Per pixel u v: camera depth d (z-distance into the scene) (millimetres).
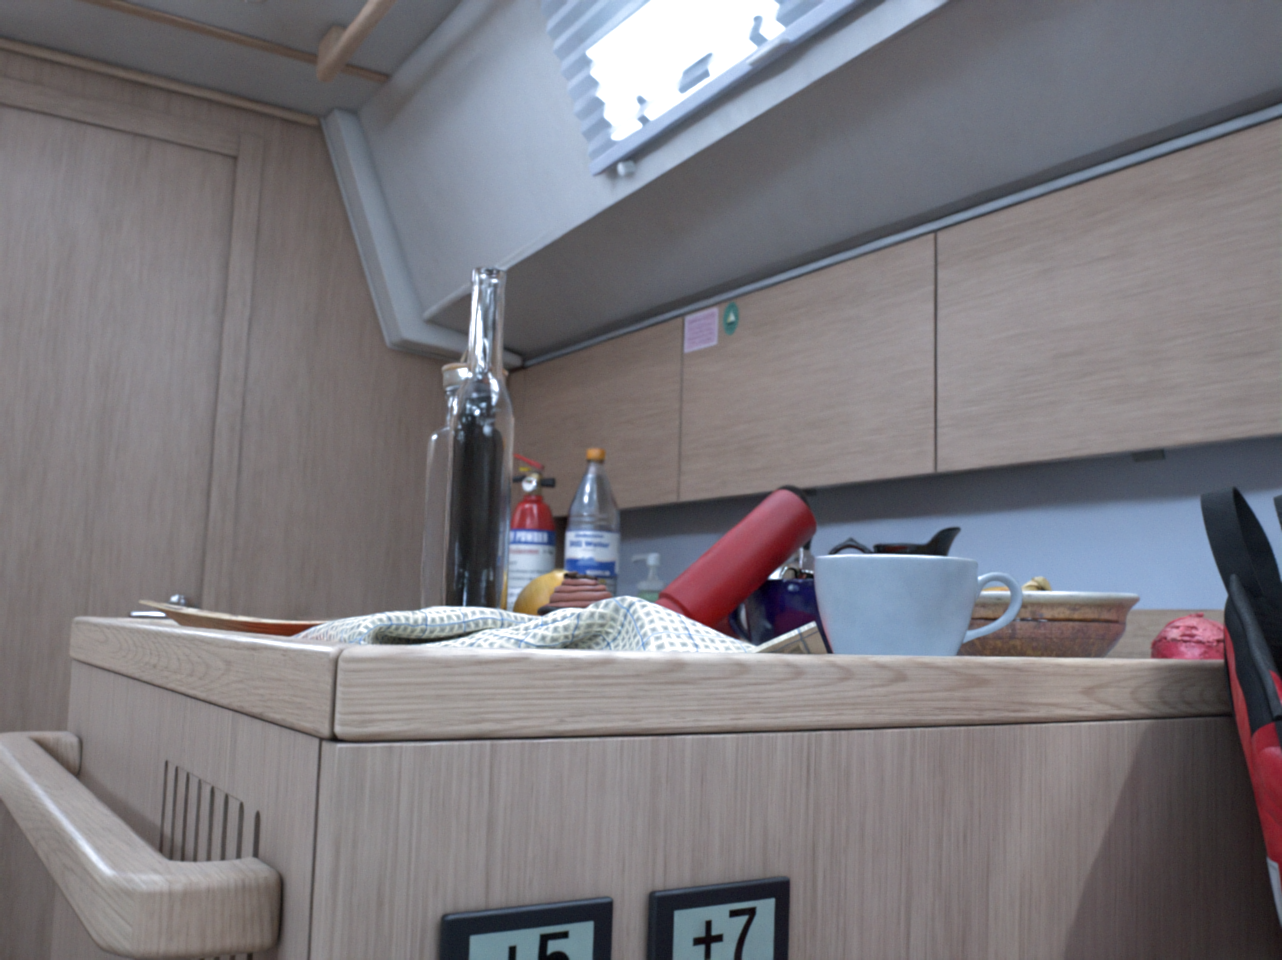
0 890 2077
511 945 434
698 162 1698
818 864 524
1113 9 1214
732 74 1503
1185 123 1350
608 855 466
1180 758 680
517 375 2689
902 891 551
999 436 1525
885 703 554
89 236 2252
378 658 421
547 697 457
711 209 1838
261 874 439
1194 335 1306
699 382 2093
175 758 607
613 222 1935
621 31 1675
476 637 661
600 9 1689
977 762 585
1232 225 1279
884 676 555
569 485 2444
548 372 2567
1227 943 694
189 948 420
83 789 608
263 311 2427
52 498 2181
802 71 1438
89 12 2086
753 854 505
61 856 503
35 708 2135
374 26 1959
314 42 2185
